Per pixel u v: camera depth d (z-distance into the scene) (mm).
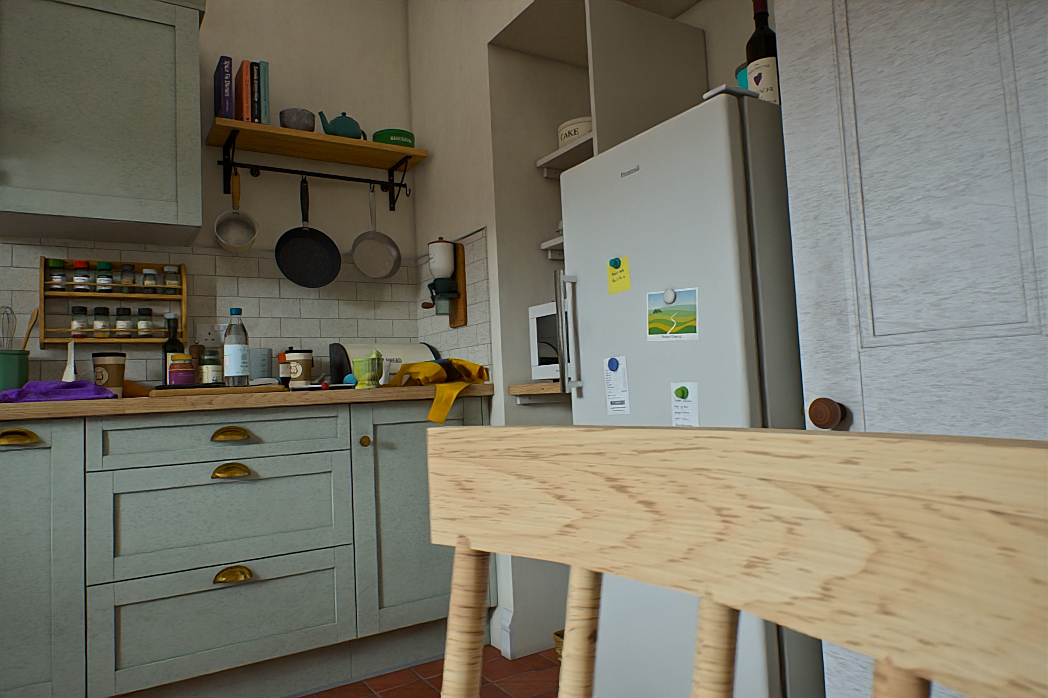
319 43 2813
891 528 214
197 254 2494
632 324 1548
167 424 1888
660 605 1475
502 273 2386
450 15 2677
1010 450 177
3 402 1740
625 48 2022
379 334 2836
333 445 2125
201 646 1892
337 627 2084
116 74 2123
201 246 2502
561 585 2406
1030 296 929
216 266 2525
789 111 1218
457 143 2630
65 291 2270
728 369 1318
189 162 2206
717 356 1341
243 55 2648
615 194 1596
